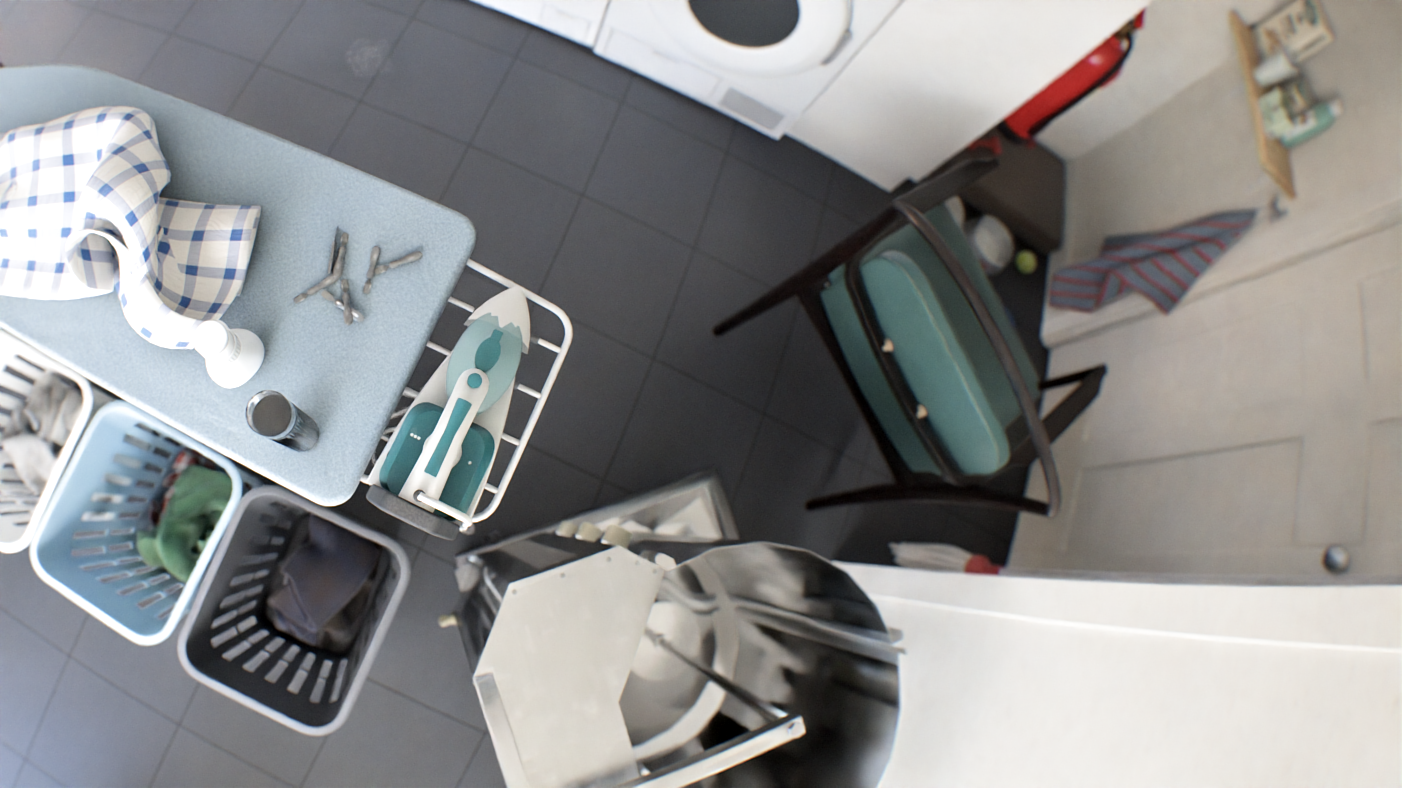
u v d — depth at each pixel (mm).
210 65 1919
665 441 1662
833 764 904
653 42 1723
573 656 841
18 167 765
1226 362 977
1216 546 870
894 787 974
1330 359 665
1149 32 1172
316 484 729
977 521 1589
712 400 1682
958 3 1092
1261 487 792
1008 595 932
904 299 986
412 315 767
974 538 1579
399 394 754
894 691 825
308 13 1953
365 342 761
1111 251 1460
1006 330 1243
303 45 1926
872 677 884
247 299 774
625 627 847
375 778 1499
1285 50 758
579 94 1875
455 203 1805
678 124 1853
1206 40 1043
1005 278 1743
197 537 1476
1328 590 345
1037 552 1447
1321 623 340
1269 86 849
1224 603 496
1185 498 1005
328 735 1524
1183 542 969
